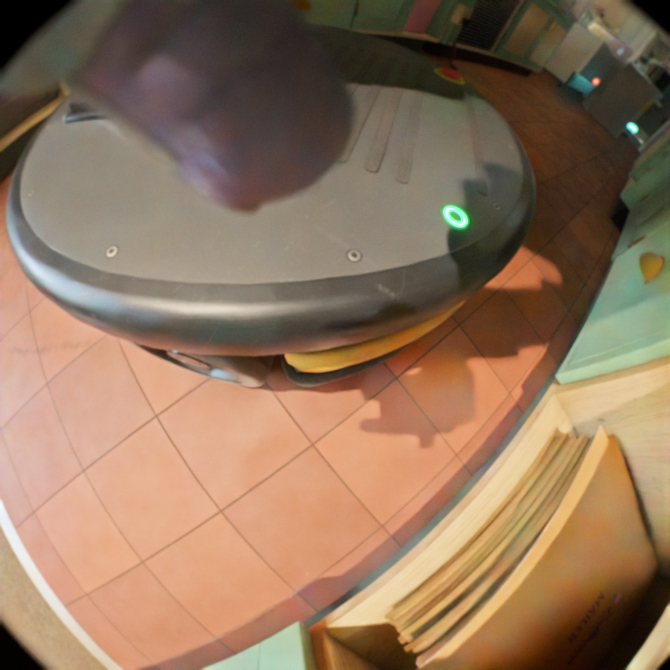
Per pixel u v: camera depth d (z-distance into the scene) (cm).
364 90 21.2
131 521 27.2
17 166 11.6
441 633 15.0
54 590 18.2
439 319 24.6
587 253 65.7
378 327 15.5
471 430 41.3
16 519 20.1
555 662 13.1
